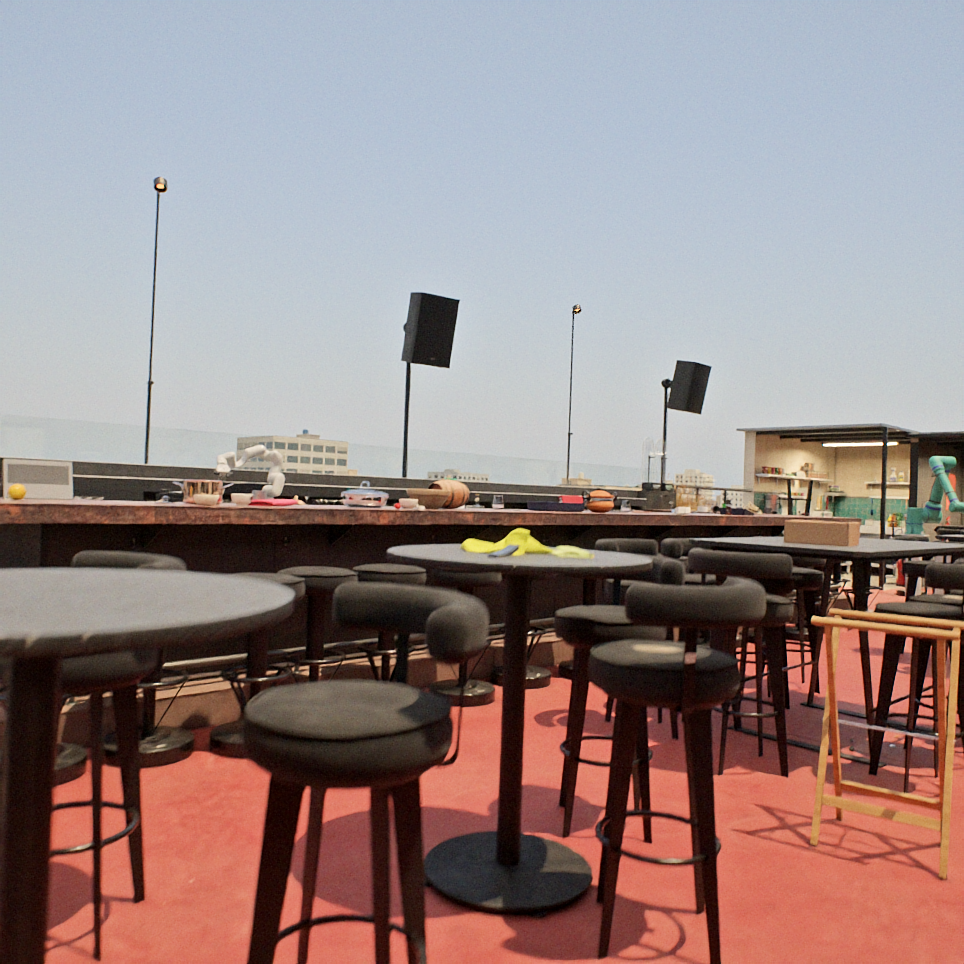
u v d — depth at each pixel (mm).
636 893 2504
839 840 2960
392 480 8130
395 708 1560
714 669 2109
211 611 1180
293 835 1557
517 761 2573
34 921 1272
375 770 1437
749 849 2854
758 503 13907
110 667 2070
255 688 3781
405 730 1470
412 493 5261
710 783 2143
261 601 1302
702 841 2156
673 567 2927
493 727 4244
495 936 2230
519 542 2627
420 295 7973
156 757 3465
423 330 8043
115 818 2921
